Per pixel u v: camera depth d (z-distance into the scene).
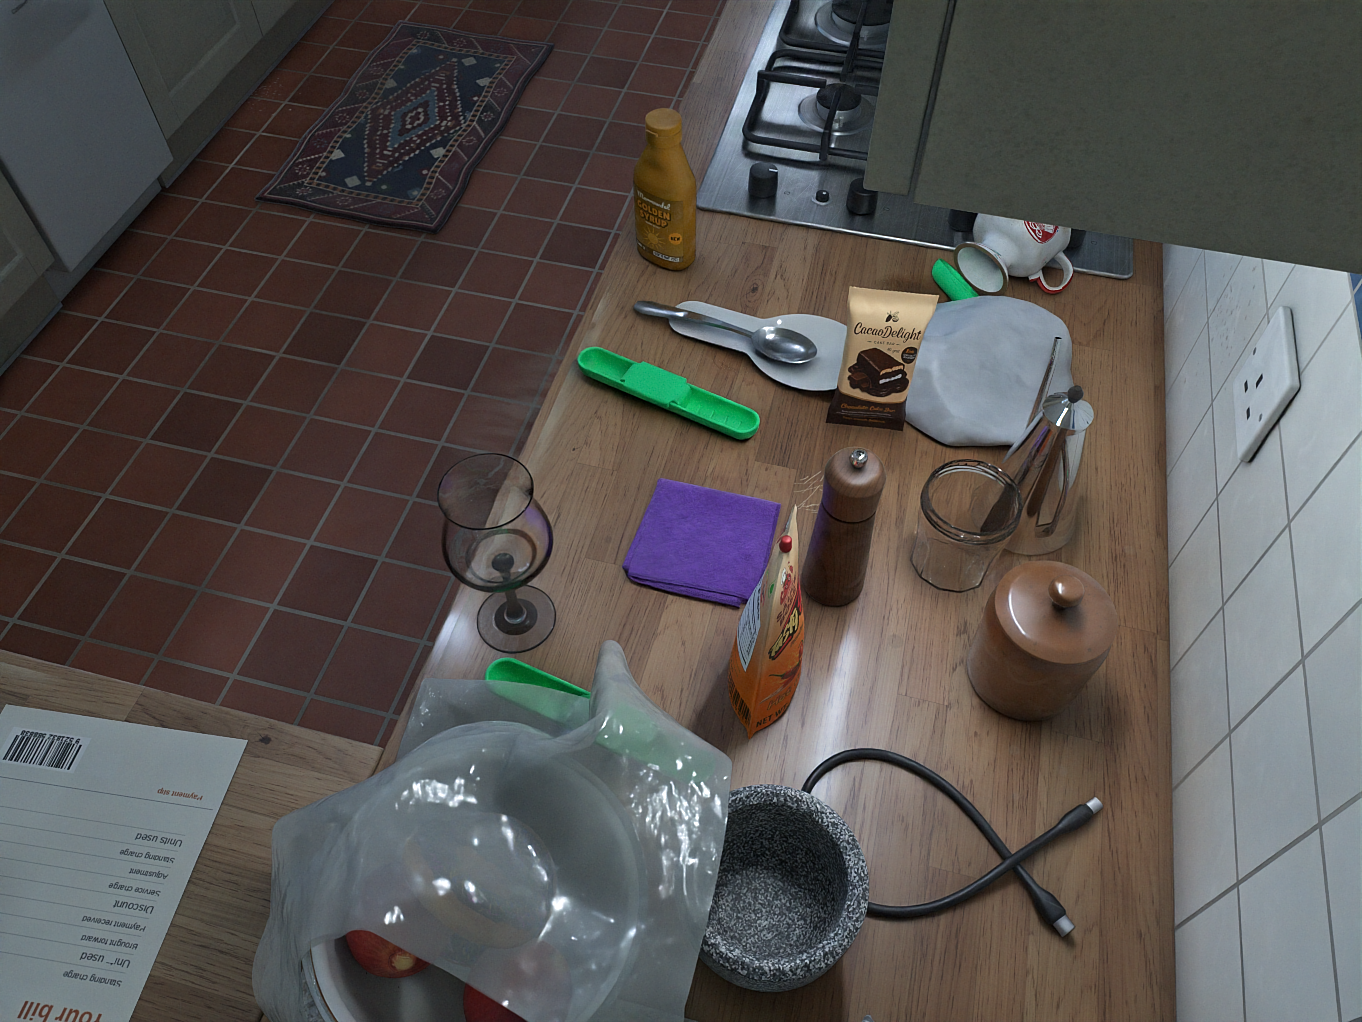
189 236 2.626
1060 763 0.840
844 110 1.332
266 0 2.879
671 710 0.867
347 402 2.294
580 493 1.001
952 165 0.388
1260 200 0.368
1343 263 0.379
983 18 0.343
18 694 0.875
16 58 2.125
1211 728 0.774
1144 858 0.795
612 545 0.965
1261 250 0.383
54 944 0.756
